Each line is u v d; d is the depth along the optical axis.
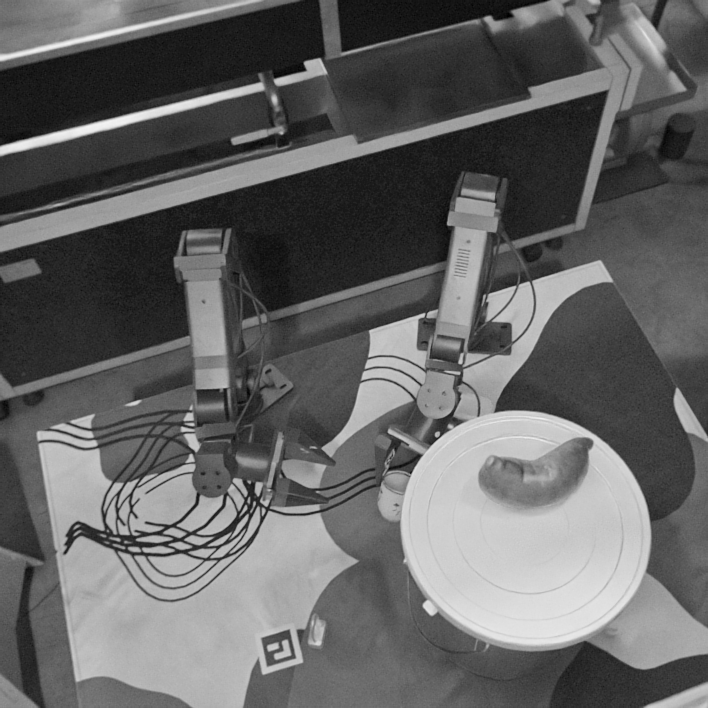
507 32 2.350
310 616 1.424
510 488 1.063
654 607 1.423
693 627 1.406
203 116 2.204
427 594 1.054
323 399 1.630
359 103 2.182
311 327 2.711
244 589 1.448
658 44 2.645
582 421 1.598
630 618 1.414
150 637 1.411
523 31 2.351
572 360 1.665
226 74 2.016
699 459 1.556
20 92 1.876
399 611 1.426
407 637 1.404
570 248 2.854
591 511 1.114
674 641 1.395
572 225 2.728
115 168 2.123
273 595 1.442
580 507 1.117
